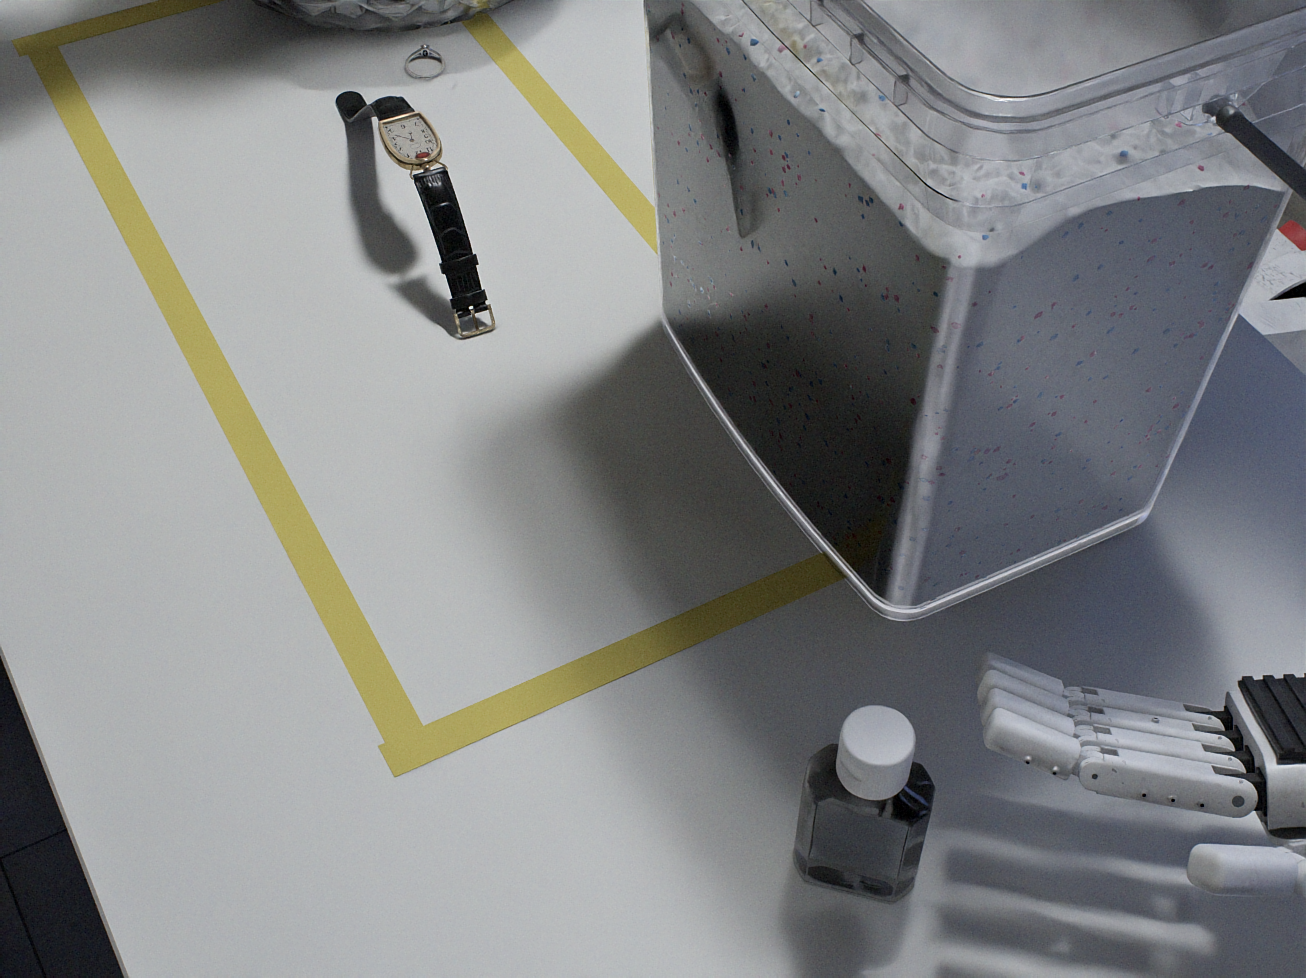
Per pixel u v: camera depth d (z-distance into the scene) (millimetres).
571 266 888
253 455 807
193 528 780
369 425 820
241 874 676
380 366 843
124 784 700
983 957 659
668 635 748
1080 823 695
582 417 825
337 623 749
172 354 846
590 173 932
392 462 806
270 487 795
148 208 910
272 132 949
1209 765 612
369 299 871
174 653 739
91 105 961
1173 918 670
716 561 773
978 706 728
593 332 859
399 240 898
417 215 910
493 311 867
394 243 897
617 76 984
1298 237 1524
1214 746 632
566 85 978
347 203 915
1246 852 521
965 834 691
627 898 672
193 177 926
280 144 943
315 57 990
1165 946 663
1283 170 591
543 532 782
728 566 772
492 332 858
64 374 837
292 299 870
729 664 739
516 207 915
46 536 776
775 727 721
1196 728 652
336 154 939
